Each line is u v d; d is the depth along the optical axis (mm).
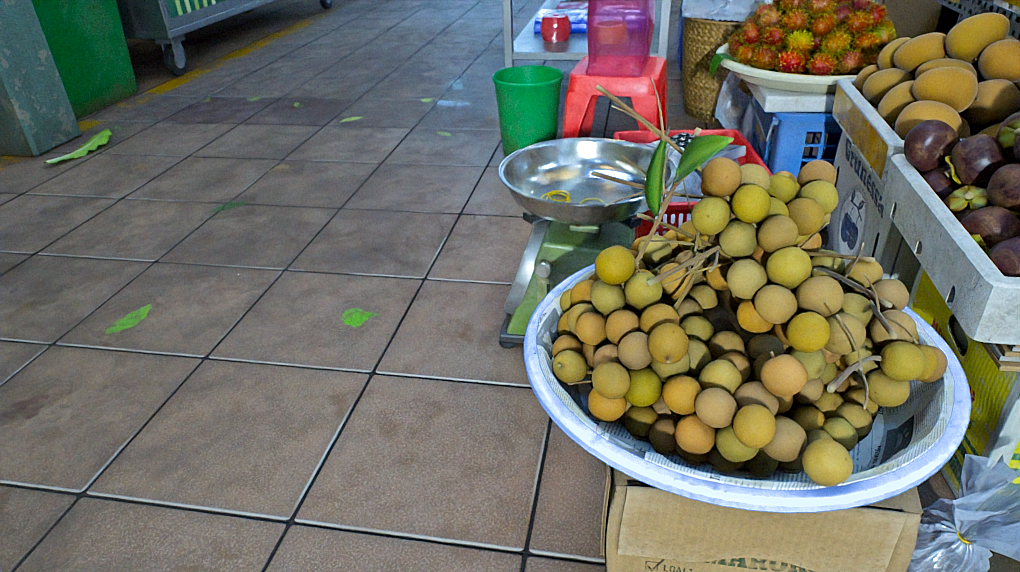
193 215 1660
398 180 1799
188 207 1702
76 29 2320
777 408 559
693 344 628
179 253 1493
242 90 2621
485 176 1799
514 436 975
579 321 652
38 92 2043
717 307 711
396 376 1105
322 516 866
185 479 928
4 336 1243
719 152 1421
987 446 781
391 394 1064
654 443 622
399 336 1195
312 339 1198
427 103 2382
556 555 805
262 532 849
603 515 664
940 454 548
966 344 870
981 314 685
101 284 1391
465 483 904
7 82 1944
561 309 753
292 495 897
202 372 1129
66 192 1815
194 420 1029
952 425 575
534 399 1041
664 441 615
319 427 1006
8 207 1744
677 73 2593
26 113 2008
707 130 1580
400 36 3365
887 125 1020
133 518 876
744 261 589
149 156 2029
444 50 3070
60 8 2247
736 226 602
